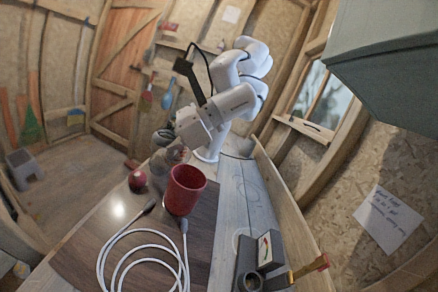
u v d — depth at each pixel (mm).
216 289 147
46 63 565
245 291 136
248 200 407
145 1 753
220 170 512
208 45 905
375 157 174
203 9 773
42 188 571
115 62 1049
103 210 190
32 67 449
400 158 110
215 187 404
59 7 354
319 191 319
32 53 390
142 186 276
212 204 334
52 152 879
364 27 59
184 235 218
